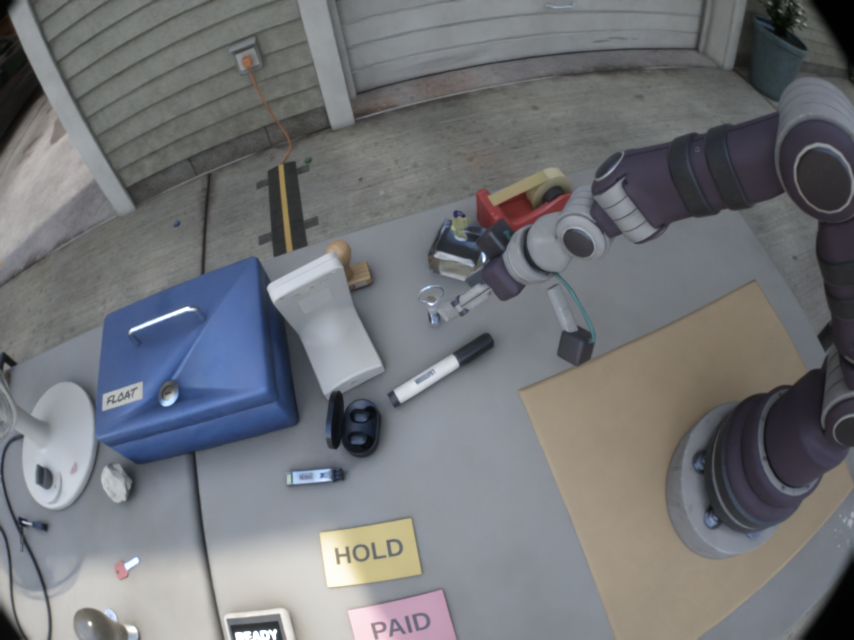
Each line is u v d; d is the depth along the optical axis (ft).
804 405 0.810
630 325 1.759
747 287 1.761
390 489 1.552
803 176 0.454
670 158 0.706
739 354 1.603
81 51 4.195
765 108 6.366
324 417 1.724
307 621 1.316
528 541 1.393
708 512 1.177
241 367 1.514
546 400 1.650
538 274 1.186
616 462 1.485
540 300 1.875
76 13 3.694
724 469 1.071
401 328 1.887
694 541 1.194
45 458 1.597
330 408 1.544
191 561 1.450
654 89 6.667
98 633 1.001
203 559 1.470
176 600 1.360
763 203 5.088
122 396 1.506
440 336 1.847
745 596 1.087
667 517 1.340
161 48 4.758
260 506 1.558
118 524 1.535
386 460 1.610
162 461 1.683
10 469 1.695
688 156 0.669
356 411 1.652
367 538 1.459
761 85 6.516
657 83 6.777
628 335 1.738
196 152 6.295
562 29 6.935
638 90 6.655
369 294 1.994
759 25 5.581
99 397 1.517
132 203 6.437
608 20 6.858
